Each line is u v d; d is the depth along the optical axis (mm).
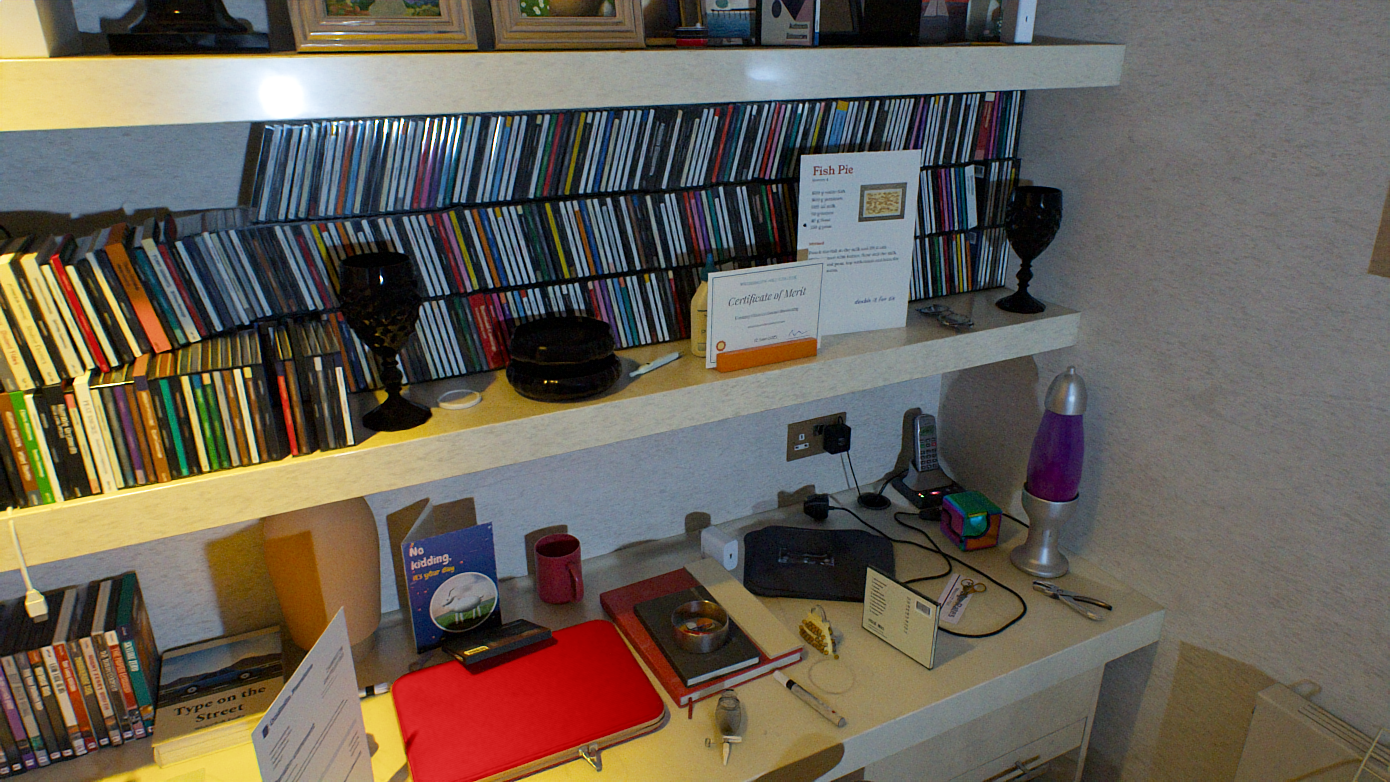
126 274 999
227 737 1247
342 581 1365
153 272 1021
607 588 1610
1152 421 1512
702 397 1289
